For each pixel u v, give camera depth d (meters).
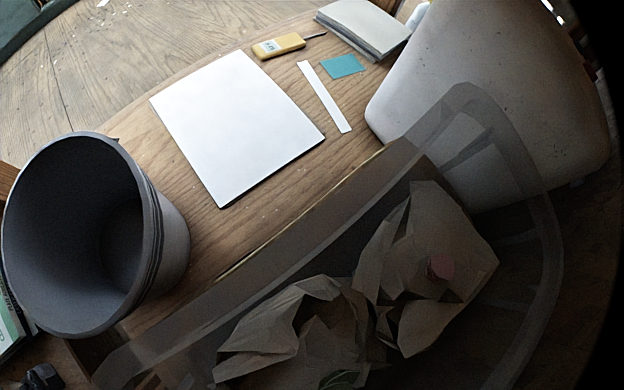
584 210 0.094
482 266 0.151
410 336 0.153
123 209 0.378
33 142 0.666
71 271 0.283
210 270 0.356
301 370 0.159
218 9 0.757
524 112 0.119
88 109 0.676
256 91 0.416
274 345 0.155
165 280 0.267
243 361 0.154
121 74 0.701
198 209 0.378
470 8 0.111
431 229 0.170
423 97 0.239
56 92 0.712
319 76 0.427
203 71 0.433
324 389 0.132
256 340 0.157
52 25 0.852
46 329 0.163
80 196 0.303
